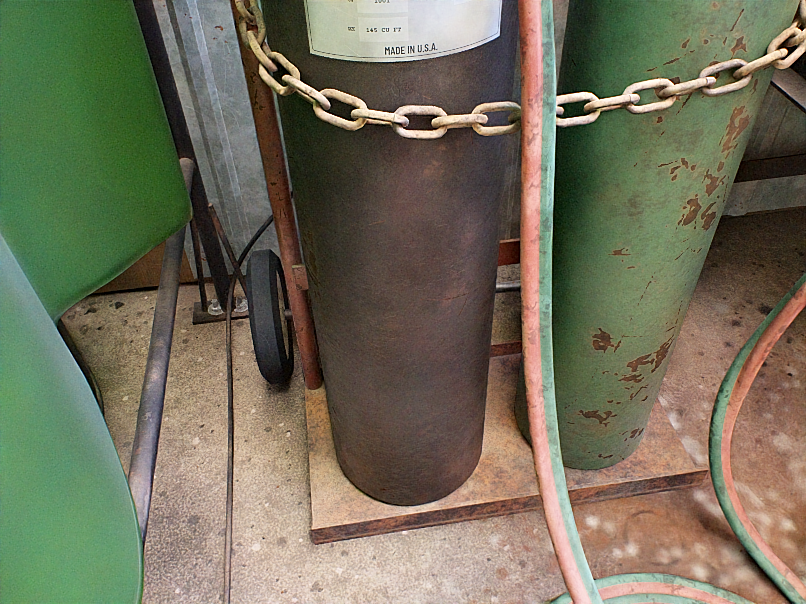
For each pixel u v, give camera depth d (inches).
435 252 23.91
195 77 38.38
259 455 38.43
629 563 33.44
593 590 24.80
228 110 40.20
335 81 19.74
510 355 42.61
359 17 18.23
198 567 33.91
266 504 36.24
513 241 35.20
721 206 26.20
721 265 48.78
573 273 28.25
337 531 33.93
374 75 19.31
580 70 23.44
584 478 36.28
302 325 37.30
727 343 43.48
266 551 34.38
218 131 40.74
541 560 33.65
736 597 31.57
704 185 24.40
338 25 18.52
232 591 33.00
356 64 19.17
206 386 42.14
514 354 42.66
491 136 22.25
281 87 20.30
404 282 24.61
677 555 33.68
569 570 24.59
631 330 29.09
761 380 41.29
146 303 47.64
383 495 34.77
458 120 19.75
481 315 27.95
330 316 27.42
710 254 49.67
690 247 26.50
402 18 18.19
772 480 36.49
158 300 29.89
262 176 43.48
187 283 49.03
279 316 37.32
